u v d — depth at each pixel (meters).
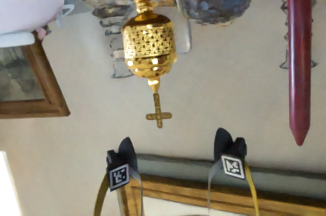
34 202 1.095
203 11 0.212
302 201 0.554
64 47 0.796
